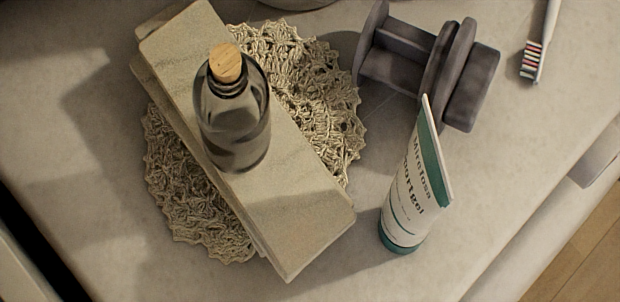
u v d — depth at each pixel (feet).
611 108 1.845
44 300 1.518
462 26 1.661
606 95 1.851
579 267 4.584
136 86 1.824
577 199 2.248
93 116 1.803
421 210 1.449
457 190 1.782
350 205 1.666
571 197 2.240
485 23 1.890
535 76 1.826
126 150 1.785
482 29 1.885
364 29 1.695
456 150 1.806
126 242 1.731
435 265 1.737
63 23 1.860
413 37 1.783
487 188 1.785
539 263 2.228
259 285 1.715
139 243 1.731
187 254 1.728
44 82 1.821
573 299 4.536
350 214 1.593
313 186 1.606
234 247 1.714
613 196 4.699
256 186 1.603
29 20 1.859
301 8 1.864
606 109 1.842
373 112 1.824
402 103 1.832
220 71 1.306
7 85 1.816
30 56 1.836
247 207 1.591
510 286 2.210
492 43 1.877
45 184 1.759
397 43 1.736
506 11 1.899
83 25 1.860
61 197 1.753
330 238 1.580
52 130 1.792
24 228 2.202
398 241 1.648
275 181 1.606
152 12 1.873
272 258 1.599
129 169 1.773
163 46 1.675
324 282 1.721
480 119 1.827
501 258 2.199
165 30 1.685
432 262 1.738
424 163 1.388
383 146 1.804
